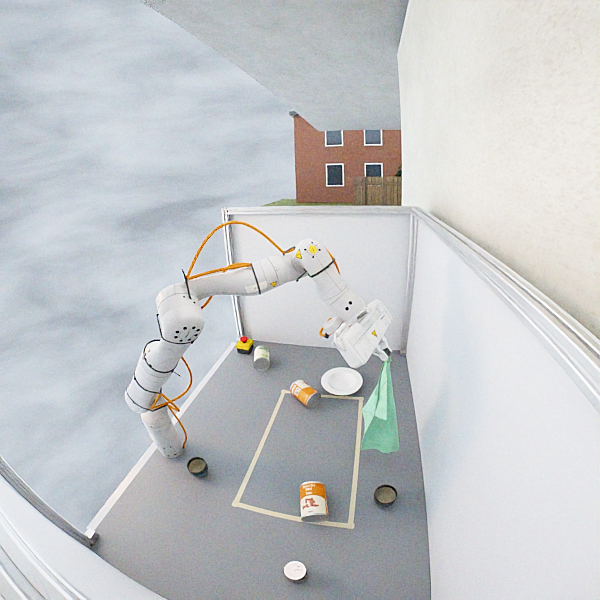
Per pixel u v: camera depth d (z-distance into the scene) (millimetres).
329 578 322
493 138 475
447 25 629
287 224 1260
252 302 1391
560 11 185
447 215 854
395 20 1418
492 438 309
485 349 408
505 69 374
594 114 187
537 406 225
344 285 606
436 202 1003
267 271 568
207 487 575
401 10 1287
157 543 348
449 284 662
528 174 356
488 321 411
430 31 824
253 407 951
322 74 2520
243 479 624
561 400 186
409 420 854
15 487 169
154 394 570
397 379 1093
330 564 362
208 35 1503
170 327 453
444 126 831
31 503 182
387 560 359
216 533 427
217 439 774
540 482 165
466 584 170
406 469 646
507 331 339
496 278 344
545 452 180
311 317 1351
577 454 132
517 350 301
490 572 146
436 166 982
